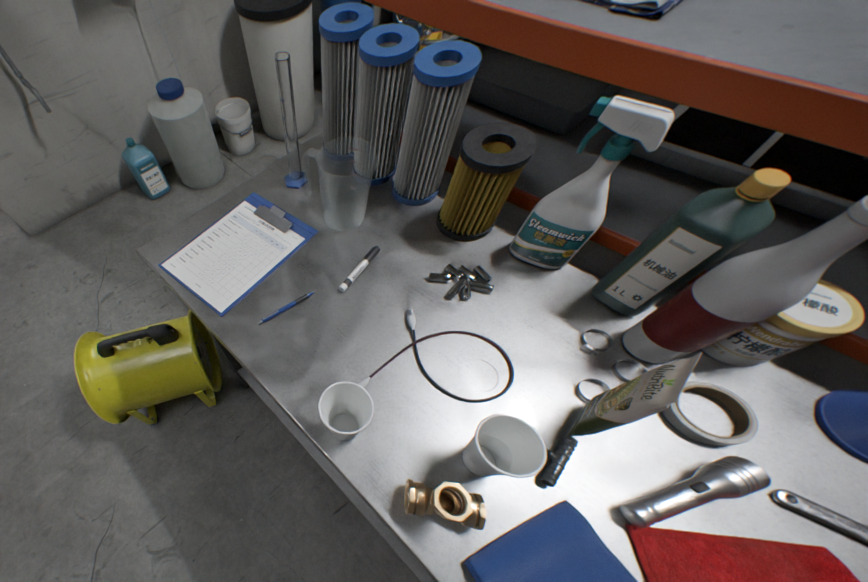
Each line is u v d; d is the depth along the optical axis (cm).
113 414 133.7
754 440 55.4
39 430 157.6
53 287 195.7
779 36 53.7
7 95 174.2
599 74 61.1
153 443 150.2
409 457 57.4
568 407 59.3
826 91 48.2
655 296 60.6
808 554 48.2
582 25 60.2
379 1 79.7
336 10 75.3
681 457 54.9
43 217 213.0
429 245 77.9
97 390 125.2
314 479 137.7
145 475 144.3
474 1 67.5
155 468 145.3
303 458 141.7
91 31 179.1
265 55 199.6
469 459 52.9
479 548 51.2
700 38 55.4
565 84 95.9
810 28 53.8
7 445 155.7
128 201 224.3
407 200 83.0
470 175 66.6
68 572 131.4
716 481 50.1
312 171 92.8
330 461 58.8
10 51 166.8
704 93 54.8
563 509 51.8
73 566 132.1
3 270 204.0
